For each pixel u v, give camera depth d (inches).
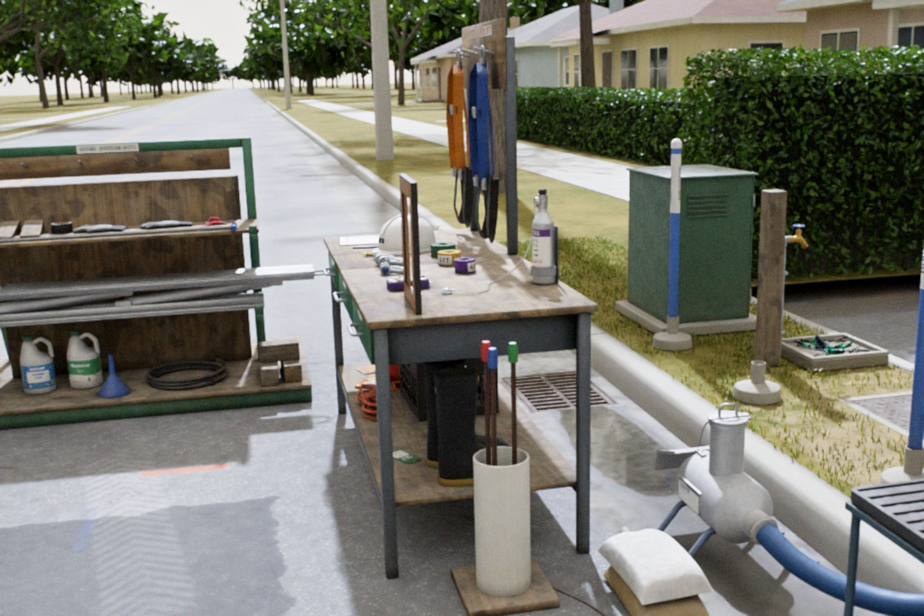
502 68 151.60
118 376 202.83
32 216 197.27
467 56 173.02
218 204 204.53
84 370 193.96
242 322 210.93
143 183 200.45
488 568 117.84
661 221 214.20
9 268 198.48
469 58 173.07
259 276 195.25
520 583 118.37
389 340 120.63
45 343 193.20
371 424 153.30
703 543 123.59
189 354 210.01
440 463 128.94
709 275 214.64
